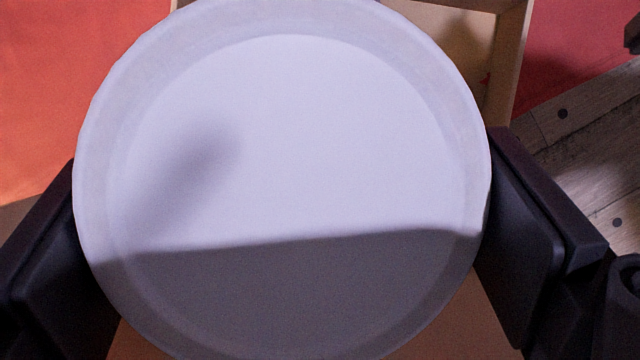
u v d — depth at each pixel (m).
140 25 0.341
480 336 0.203
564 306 0.067
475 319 0.221
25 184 0.348
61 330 0.072
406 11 0.345
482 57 0.351
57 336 0.070
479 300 0.248
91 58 0.344
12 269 0.065
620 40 0.355
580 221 0.067
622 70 0.359
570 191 0.372
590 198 0.373
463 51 0.350
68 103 0.348
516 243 0.078
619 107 0.363
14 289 0.064
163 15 0.341
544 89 0.358
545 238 0.068
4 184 0.352
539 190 0.074
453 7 0.346
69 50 0.343
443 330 0.203
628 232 0.378
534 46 0.353
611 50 0.356
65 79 0.346
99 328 0.084
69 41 0.342
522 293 0.077
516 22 0.316
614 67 0.358
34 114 0.349
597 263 0.065
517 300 0.079
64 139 0.351
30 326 0.067
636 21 0.099
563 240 0.066
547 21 0.351
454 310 0.228
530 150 0.366
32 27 0.340
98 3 0.339
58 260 0.072
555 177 0.369
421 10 0.345
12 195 0.349
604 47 0.355
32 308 0.065
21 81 0.345
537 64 0.355
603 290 0.061
